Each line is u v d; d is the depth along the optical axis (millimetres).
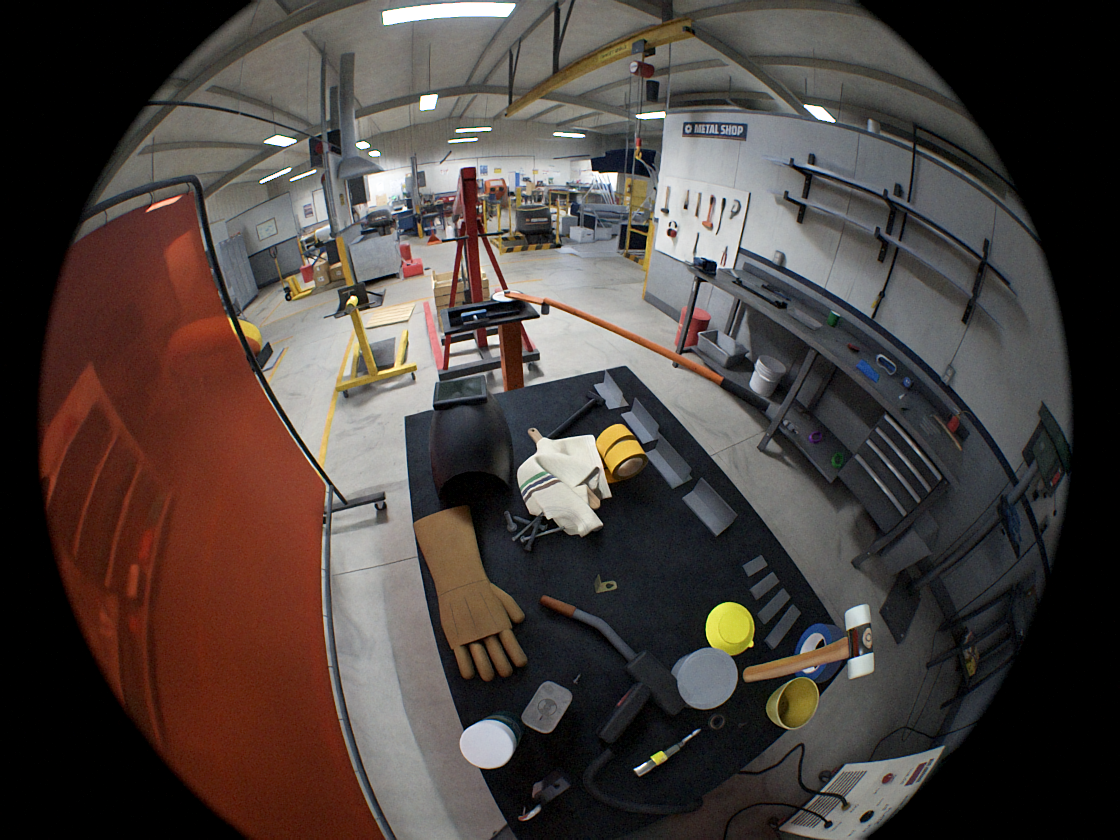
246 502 636
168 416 356
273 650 484
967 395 714
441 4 750
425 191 10855
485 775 275
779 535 1476
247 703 272
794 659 283
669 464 746
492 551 587
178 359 397
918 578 921
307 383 2457
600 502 677
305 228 9394
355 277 4340
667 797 232
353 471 1761
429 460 749
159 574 213
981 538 461
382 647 1048
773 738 273
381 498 1504
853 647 185
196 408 471
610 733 314
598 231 6506
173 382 378
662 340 3035
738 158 1799
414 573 1338
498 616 467
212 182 3246
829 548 1364
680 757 290
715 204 2249
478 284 2096
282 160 5572
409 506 1614
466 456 617
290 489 936
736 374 2294
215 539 453
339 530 1455
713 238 2447
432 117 7990
